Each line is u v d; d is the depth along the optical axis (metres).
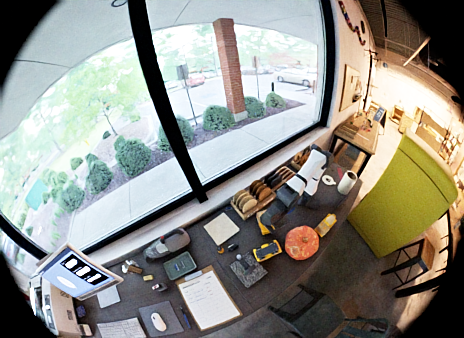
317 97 1.269
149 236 0.682
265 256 0.532
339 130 1.424
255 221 0.739
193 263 0.589
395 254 0.610
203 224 0.769
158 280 0.513
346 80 0.996
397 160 0.556
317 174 0.544
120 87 4.026
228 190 0.883
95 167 2.360
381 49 1.841
